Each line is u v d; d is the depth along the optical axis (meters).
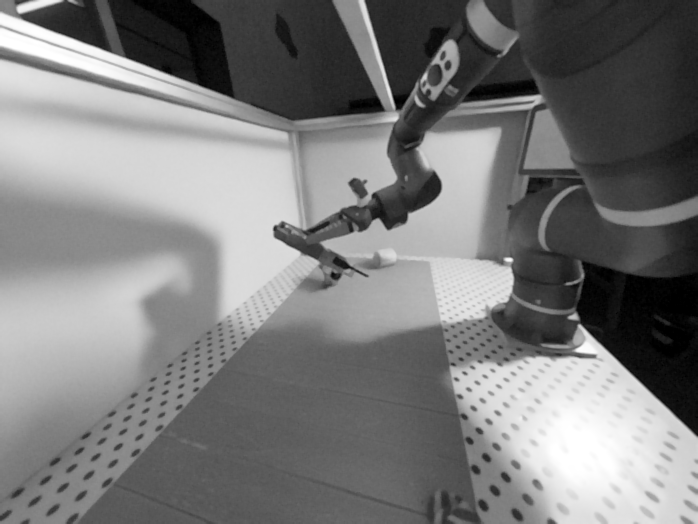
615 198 0.278
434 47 3.053
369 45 0.433
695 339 1.229
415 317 0.726
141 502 0.342
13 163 0.346
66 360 0.411
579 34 0.185
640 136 0.219
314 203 1.237
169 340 0.592
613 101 0.209
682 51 0.177
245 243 0.852
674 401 1.232
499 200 1.020
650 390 1.295
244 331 0.701
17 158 0.349
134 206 0.501
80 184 0.417
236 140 0.781
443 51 0.375
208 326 0.709
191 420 0.453
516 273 0.608
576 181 0.481
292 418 0.448
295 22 2.287
